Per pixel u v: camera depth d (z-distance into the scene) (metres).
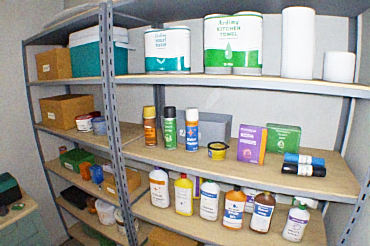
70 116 1.199
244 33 0.618
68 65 1.140
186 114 0.831
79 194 1.648
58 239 1.566
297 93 0.841
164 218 0.929
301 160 0.694
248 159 0.747
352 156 0.695
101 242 1.397
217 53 0.685
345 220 0.628
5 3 0.963
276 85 0.524
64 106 1.148
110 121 0.861
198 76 0.624
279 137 0.803
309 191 0.550
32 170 1.355
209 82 0.611
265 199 0.756
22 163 1.272
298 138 0.766
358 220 0.522
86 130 1.140
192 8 0.771
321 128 0.826
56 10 1.353
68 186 1.698
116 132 0.859
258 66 0.650
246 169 0.702
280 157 0.784
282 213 0.919
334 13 0.634
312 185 0.568
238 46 0.641
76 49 0.984
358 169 0.616
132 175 1.244
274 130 0.806
